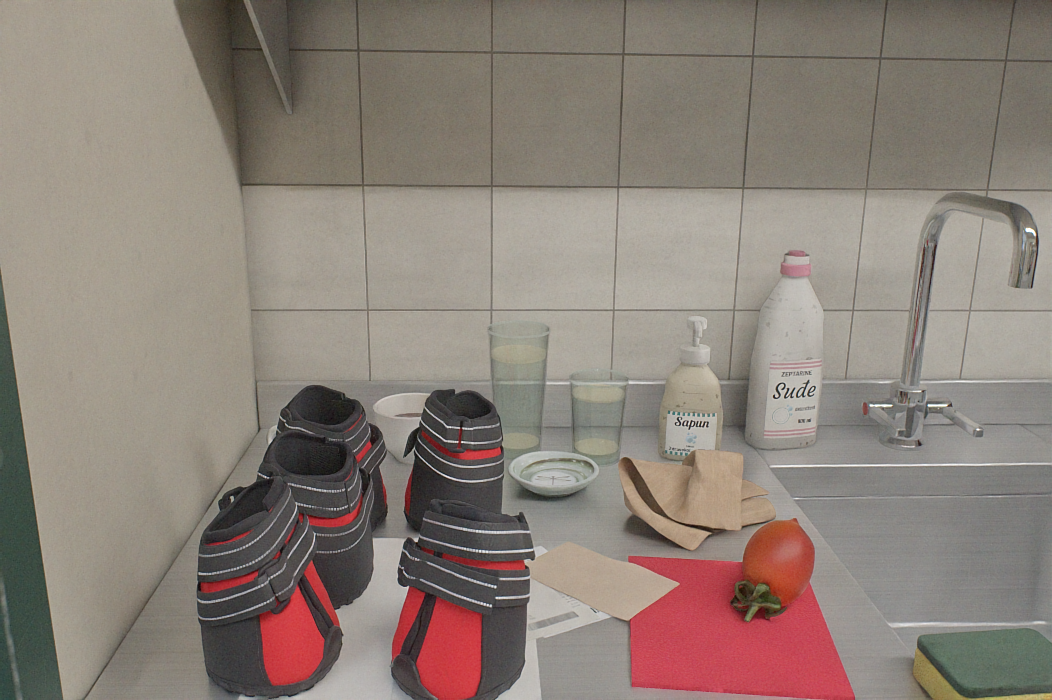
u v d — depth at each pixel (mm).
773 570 719
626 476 886
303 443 749
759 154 1081
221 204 978
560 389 1140
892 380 1161
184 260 856
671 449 1048
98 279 663
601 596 766
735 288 1124
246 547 608
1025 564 1094
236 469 1015
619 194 1086
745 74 1055
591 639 707
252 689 626
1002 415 1178
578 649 694
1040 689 608
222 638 621
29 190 561
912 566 1088
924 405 1086
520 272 1105
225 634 619
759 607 723
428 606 623
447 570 614
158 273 787
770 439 1081
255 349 1115
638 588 772
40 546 562
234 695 637
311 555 662
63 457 607
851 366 1158
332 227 1080
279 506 636
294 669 626
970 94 1074
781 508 935
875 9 1043
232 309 1021
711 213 1097
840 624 731
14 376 531
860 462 1055
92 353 652
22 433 540
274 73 963
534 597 763
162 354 796
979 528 1078
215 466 955
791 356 1057
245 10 1011
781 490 978
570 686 651
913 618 1107
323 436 747
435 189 1074
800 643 699
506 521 614
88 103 646
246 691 629
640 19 1034
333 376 1129
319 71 1032
